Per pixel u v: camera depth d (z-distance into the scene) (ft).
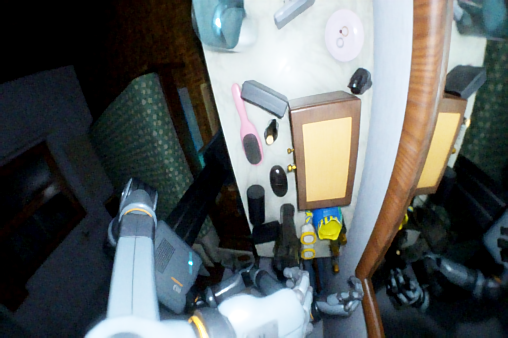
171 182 3.636
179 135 3.711
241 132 1.412
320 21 0.863
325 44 0.934
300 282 0.518
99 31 3.582
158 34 3.510
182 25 3.312
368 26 0.766
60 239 3.837
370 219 1.264
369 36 0.798
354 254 1.651
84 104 5.247
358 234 1.560
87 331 3.252
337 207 1.362
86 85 5.091
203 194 3.287
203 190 3.335
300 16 0.884
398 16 0.532
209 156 4.248
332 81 1.050
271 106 0.995
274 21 0.853
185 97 4.399
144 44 3.716
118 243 0.509
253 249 4.733
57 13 1.742
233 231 5.331
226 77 1.243
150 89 2.758
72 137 4.694
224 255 4.961
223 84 1.280
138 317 0.222
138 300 0.382
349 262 1.814
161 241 1.633
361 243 1.458
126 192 0.836
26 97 2.281
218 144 3.979
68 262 3.917
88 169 5.418
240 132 1.419
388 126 0.895
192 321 0.340
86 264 4.825
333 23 0.827
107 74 4.527
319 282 2.975
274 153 1.498
